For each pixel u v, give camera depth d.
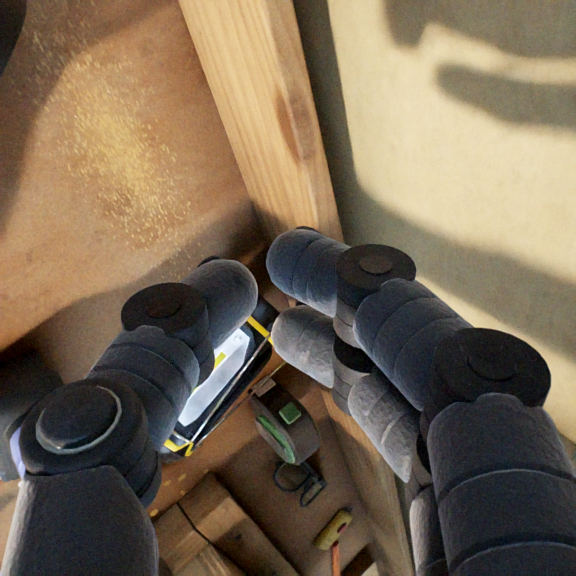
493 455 0.089
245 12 0.250
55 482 0.102
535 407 0.099
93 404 0.114
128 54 0.292
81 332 0.360
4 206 0.288
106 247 0.341
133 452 0.113
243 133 0.335
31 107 0.273
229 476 0.573
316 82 0.324
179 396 0.134
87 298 0.350
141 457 0.118
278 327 0.170
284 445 0.494
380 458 0.602
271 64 0.260
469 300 0.344
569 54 0.193
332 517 0.829
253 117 0.311
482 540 0.081
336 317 0.144
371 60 0.275
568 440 0.355
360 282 0.131
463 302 0.351
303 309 0.171
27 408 0.311
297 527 0.759
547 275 0.274
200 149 0.351
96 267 0.343
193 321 0.142
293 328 0.166
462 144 0.262
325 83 0.318
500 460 0.088
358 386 0.148
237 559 0.597
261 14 0.241
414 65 0.254
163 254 0.373
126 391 0.121
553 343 0.305
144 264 0.366
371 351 0.129
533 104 0.218
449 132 0.264
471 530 0.083
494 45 0.215
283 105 0.276
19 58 0.259
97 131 0.301
